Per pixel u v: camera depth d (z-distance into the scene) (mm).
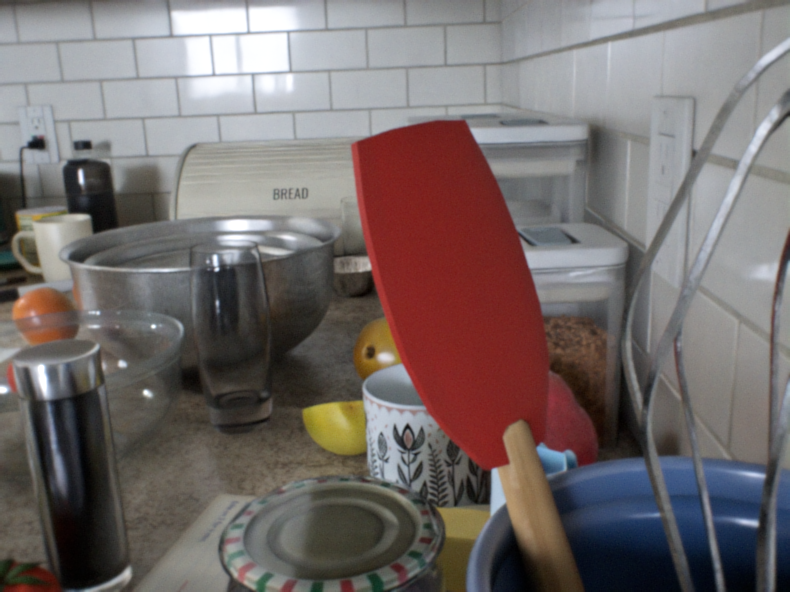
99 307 722
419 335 200
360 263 1117
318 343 878
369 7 1501
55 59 1545
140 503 551
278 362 822
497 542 206
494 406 210
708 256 95
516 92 1297
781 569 234
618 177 639
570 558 218
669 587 248
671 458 243
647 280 564
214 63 1537
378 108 1551
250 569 287
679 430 503
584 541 237
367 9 1502
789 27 337
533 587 214
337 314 986
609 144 666
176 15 1516
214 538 503
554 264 553
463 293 210
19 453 636
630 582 247
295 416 686
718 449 435
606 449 597
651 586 248
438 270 206
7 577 401
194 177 1344
